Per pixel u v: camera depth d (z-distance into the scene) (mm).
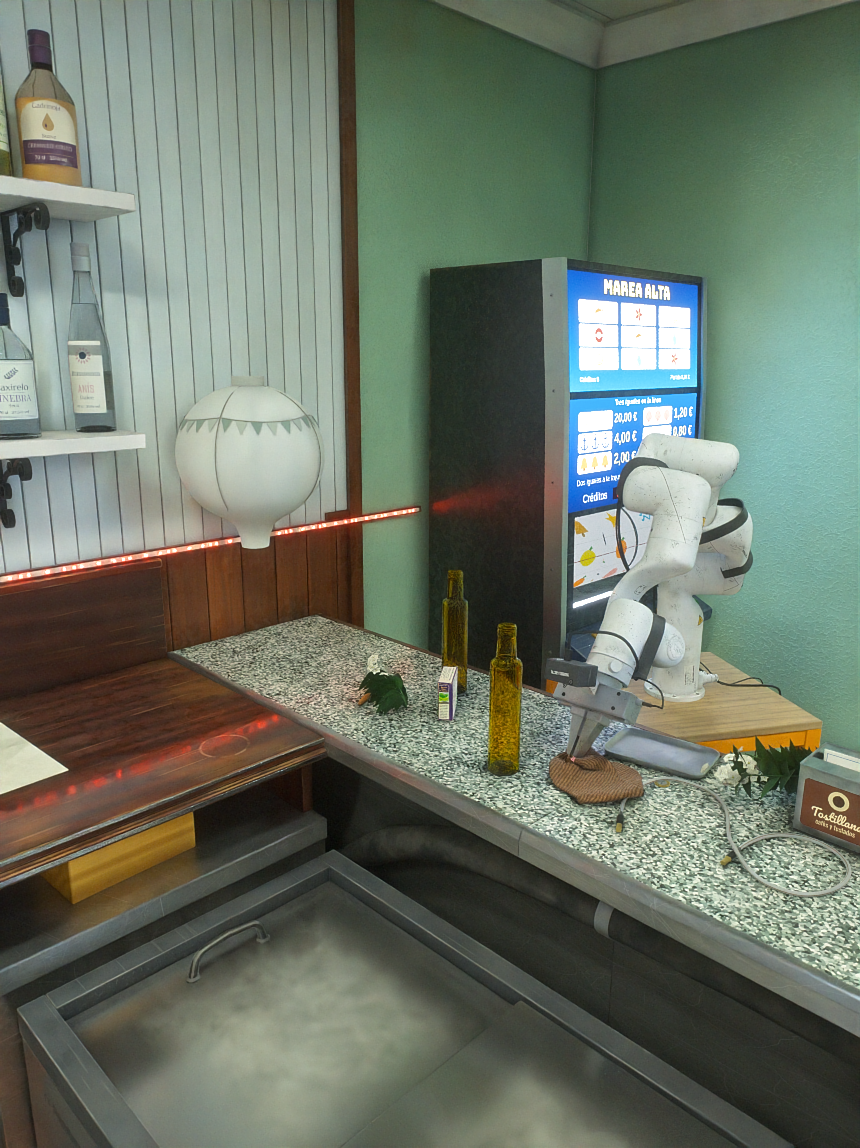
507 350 2025
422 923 1309
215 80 1700
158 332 1710
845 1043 921
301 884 1413
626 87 2462
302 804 1510
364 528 2198
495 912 1382
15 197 1324
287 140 1838
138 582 1756
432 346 2195
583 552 2118
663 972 1161
